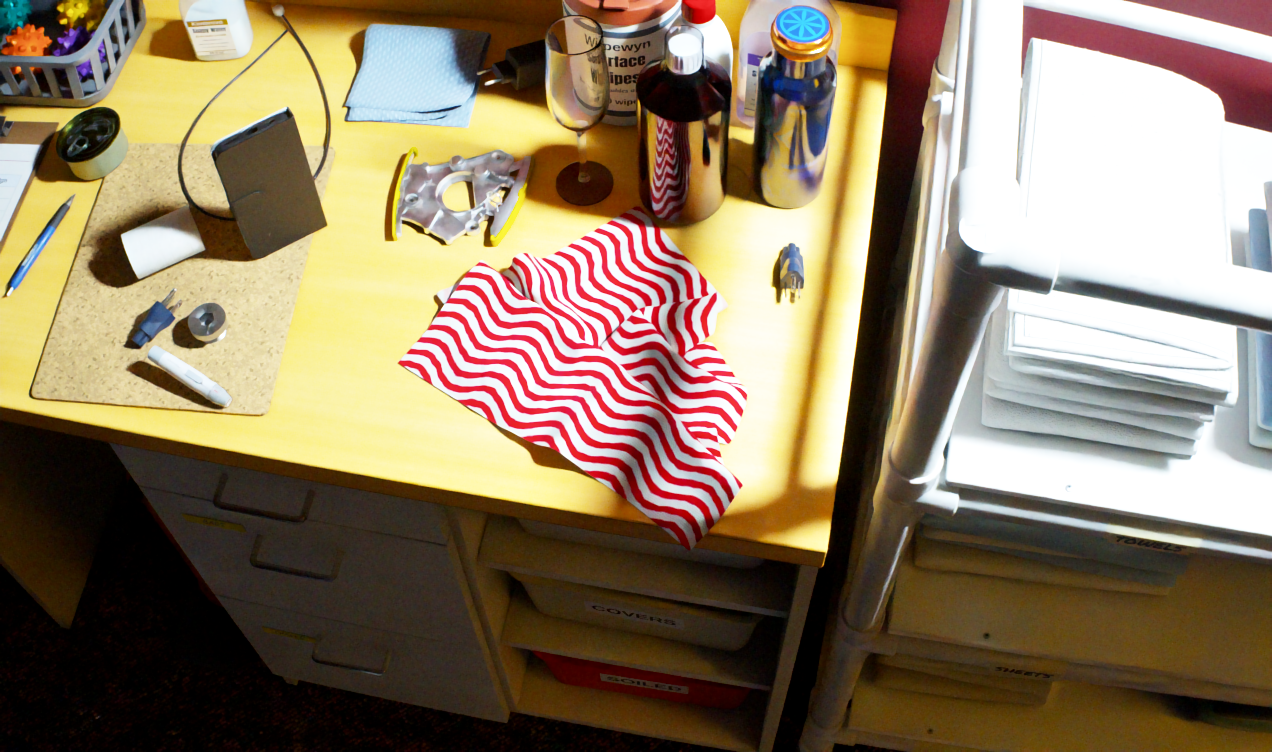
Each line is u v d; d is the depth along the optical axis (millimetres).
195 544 1601
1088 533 1214
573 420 1259
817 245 1386
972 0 1055
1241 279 900
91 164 1426
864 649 1546
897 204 1738
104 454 2216
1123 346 1119
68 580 2137
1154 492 1190
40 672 2120
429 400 1306
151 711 2090
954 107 1232
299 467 1285
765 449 1274
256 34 1557
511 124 1473
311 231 1399
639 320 1310
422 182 1424
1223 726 1774
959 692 1817
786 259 1359
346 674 1928
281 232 1374
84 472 2151
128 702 2097
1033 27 1431
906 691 1848
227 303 1362
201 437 1291
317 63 1528
